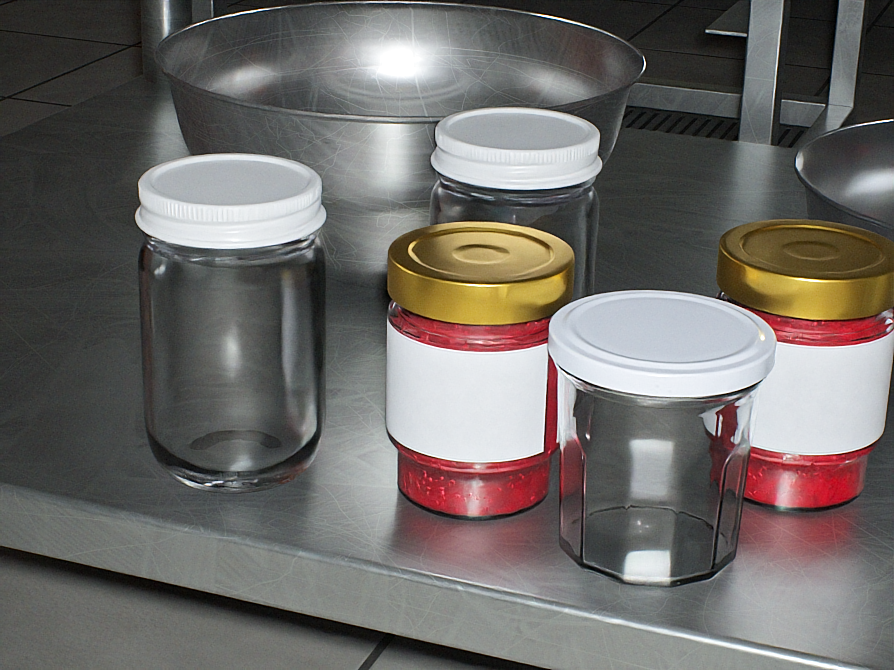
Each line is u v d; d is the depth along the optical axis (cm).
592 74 103.6
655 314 70.1
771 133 130.6
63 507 75.0
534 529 73.4
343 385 86.1
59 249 102.5
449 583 69.6
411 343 71.4
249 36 105.8
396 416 73.4
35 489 75.6
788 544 72.8
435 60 109.8
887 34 266.5
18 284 97.3
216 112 90.3
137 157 119.1
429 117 85.9
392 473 77.7
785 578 70.3
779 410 73.0
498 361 70.6
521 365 71.0
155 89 135.0
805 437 73.2
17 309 94.0
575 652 68.5
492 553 71.5
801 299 71.1
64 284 97.5
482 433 71.7
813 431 73.1
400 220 90.0
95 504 74.6
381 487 76.5
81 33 254.8
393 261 71.5
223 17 104.9
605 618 67.6
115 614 112.5
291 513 74.2
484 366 70.6
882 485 77.8
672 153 122.9
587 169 80.1
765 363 66.8
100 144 121.6
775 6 127.3
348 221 90.5
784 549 72.4
